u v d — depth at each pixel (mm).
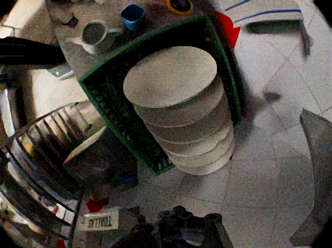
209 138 304
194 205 344
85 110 1176
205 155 326
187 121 240
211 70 232
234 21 212
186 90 230
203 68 251
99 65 267
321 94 84
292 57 140
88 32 264
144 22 313
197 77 244
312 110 134
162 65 316
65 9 183
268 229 127
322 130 87
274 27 135
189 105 273
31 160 328
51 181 417
